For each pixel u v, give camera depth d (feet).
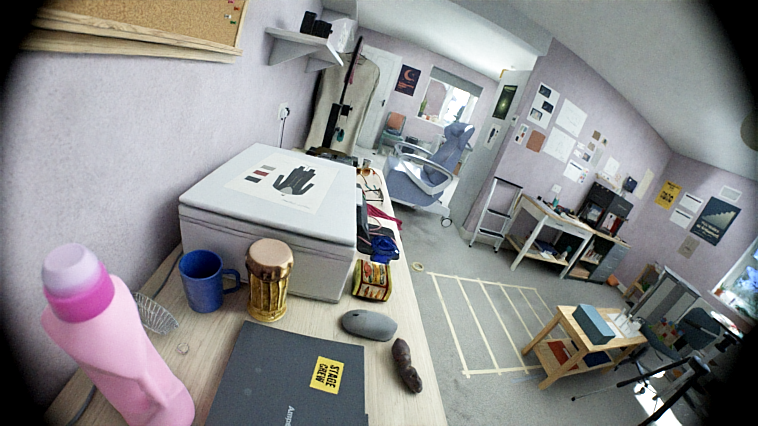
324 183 2.113
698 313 3.819
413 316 1.890
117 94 0.797
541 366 4.566
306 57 4.455
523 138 7.631
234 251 1.484
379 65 14.532
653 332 4.424
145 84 0.960
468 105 17.655
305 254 1.531
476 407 3.469
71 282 0.339
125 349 0.435
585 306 3.979
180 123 1.417
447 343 4.677
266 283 1.276
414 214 9.824
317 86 7.039
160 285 1.308
